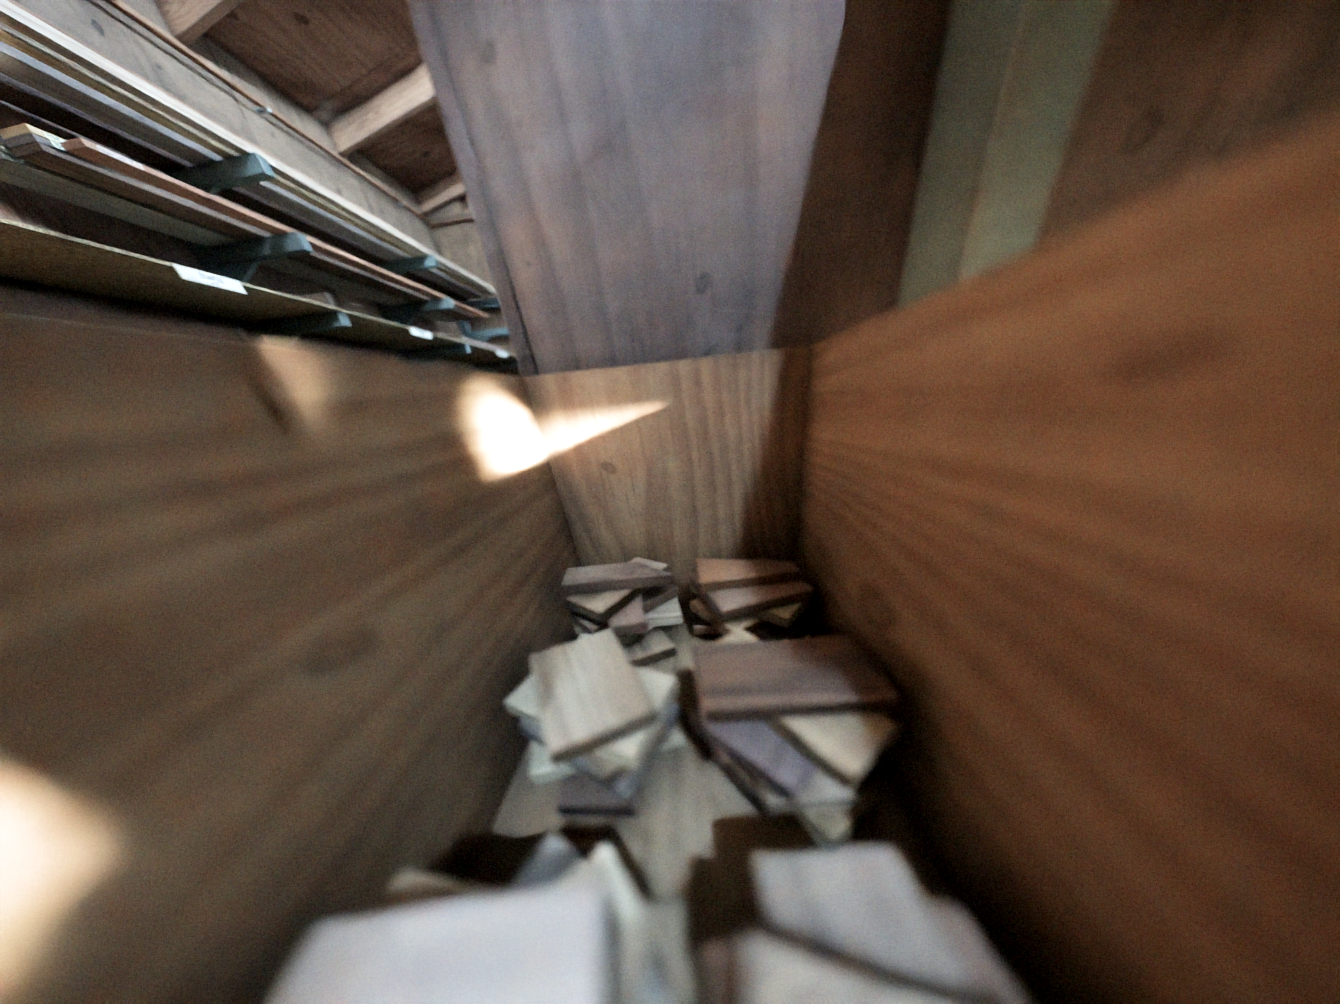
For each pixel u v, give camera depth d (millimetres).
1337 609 66
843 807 209
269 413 136
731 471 388
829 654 233
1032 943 141
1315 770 70
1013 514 132
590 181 306
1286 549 71
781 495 397
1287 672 73
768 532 424
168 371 110
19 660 82
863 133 277
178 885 103
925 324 170
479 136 298
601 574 375
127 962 93
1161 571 91
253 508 129
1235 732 81
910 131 274
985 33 208
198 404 116
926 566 185
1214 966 88
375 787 165
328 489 156
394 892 146
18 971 79
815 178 293
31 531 85
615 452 388
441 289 2417
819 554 348
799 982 105
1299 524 69
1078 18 185
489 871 220
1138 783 100
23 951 80
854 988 103
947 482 164
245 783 120
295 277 1627
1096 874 114
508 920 117
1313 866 71
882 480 221
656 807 247
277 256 1282
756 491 398
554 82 278
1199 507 83
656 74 271
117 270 900
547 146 297
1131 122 262
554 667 266
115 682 95
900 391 194
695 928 188
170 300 1112
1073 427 109
